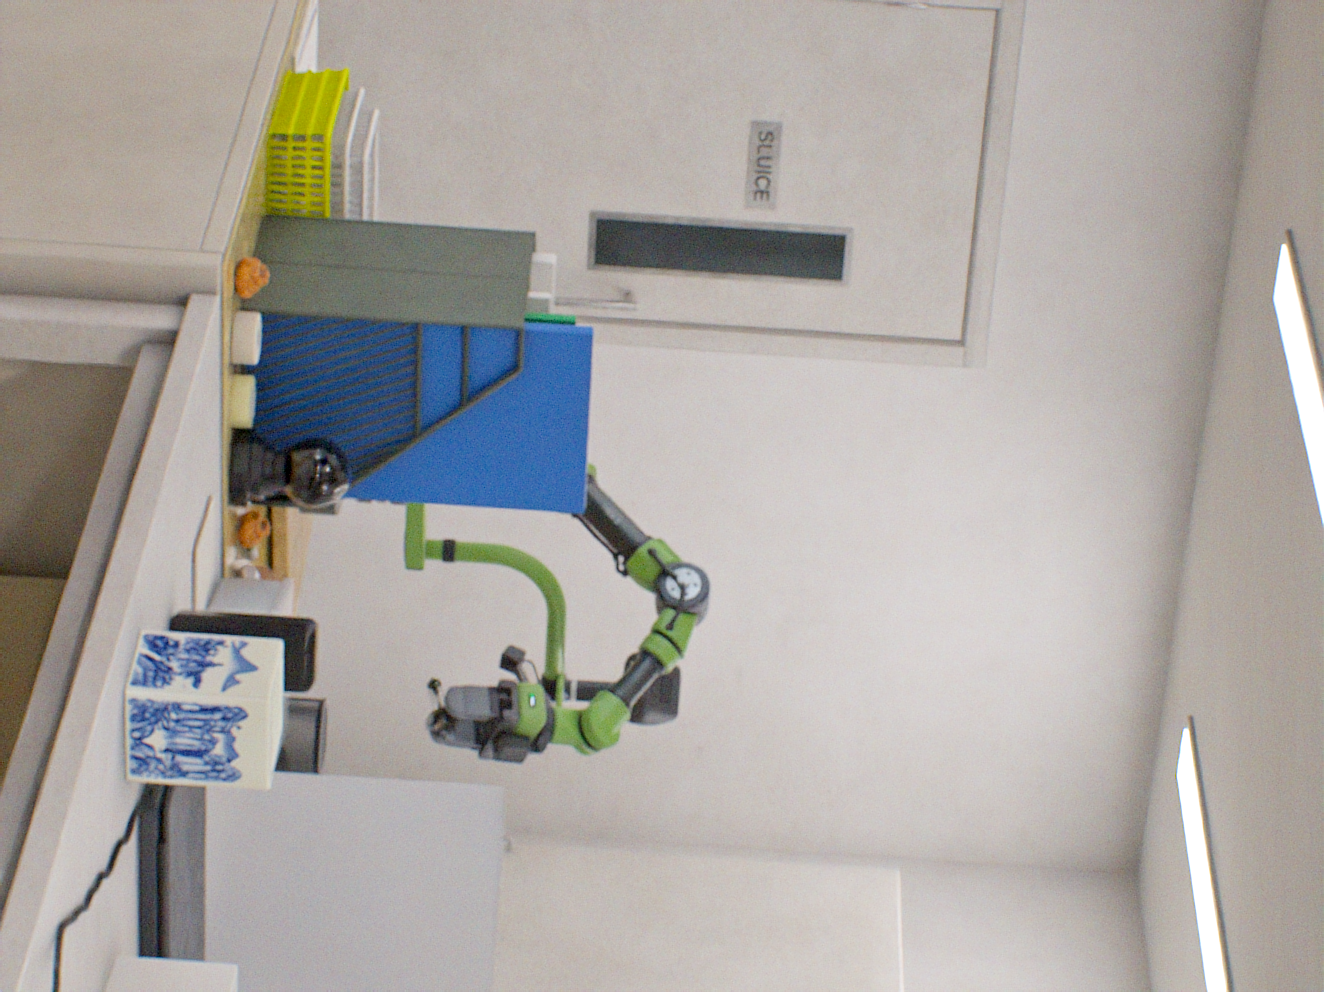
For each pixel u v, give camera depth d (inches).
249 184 159.96
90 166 160.14
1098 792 372.10
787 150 339.26
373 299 160.68
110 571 135.33
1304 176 302.37
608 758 372.17
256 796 157.13
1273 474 308.14
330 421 162.88
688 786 373.50
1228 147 336.85
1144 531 357.01
